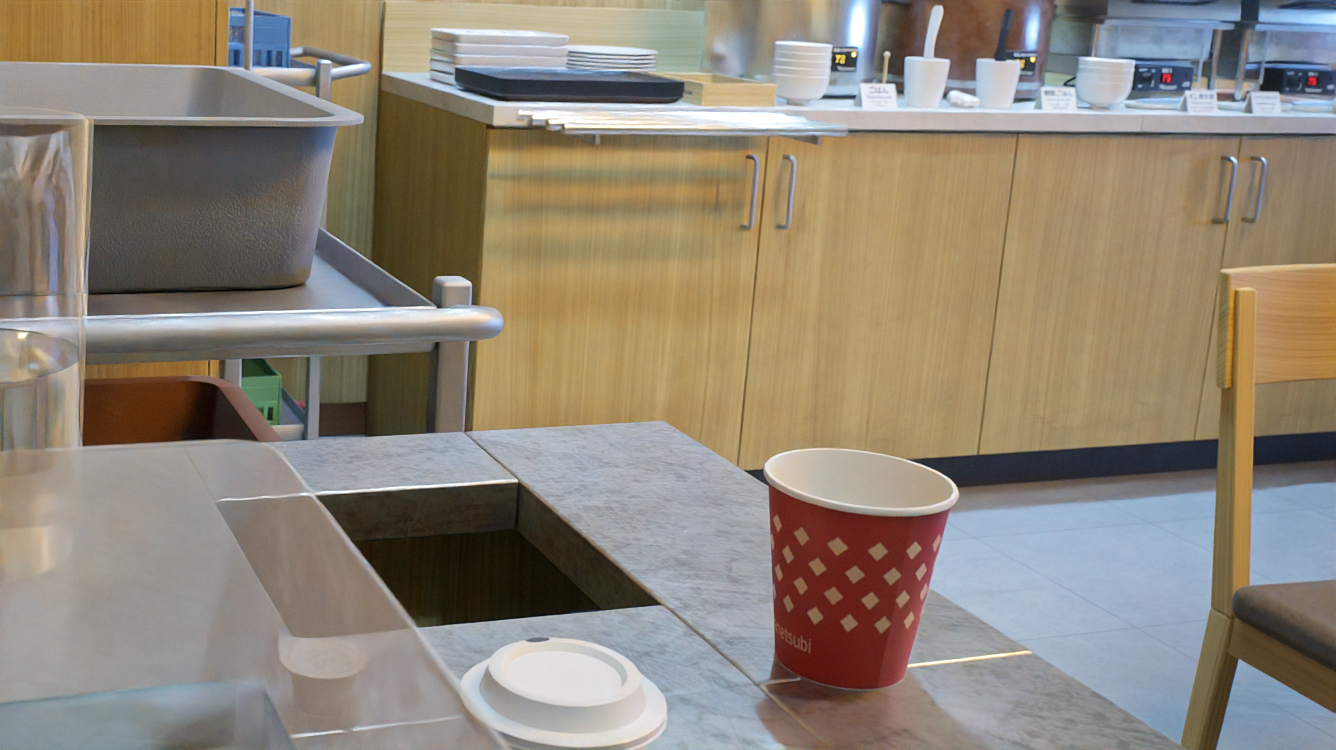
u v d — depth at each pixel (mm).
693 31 3786
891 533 604
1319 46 3830
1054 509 3450
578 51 3447
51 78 1631
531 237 3026
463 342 1140
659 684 624
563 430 955
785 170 3166
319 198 1257
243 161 1217
